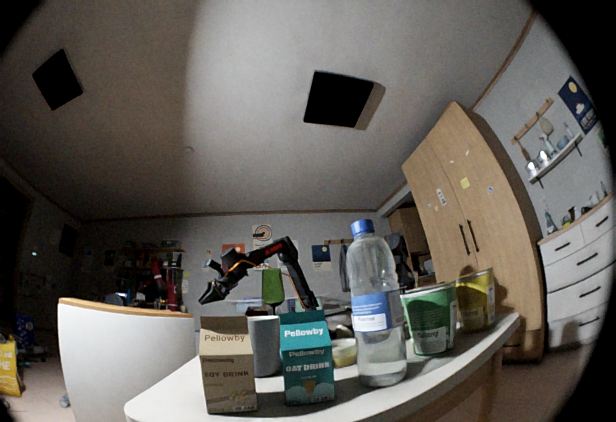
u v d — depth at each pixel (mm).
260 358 257
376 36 848
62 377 590
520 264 645
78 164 1492
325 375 168
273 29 846
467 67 840
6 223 1162
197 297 2624
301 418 129
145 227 2920
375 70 1115
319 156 2088
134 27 575
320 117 1506
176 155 1822
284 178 2435
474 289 220
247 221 3164
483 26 402
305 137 1812
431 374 148
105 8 323
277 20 787
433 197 1521
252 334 270
